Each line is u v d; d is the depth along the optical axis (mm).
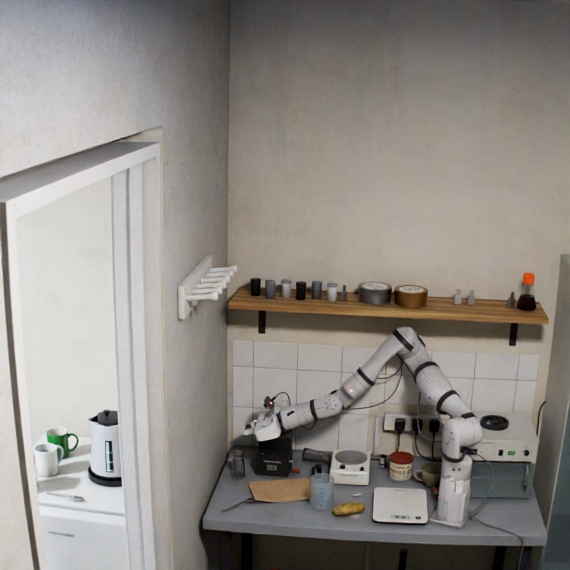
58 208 2969
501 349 2896
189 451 2458
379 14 2670
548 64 2637
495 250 2814
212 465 2826
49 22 1255
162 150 2006
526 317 2656
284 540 3187
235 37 2746
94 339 3075
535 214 2767
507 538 2475
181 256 2258
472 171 2760
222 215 2804
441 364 2930
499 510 2627
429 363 2712
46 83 1270
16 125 1173
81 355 3098
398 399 2981
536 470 2948
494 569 3032
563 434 2564
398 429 2954
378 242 2859
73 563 2623
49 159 1311
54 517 2585
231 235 2916
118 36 1603
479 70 2674
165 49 1960
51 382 3143
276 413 2890
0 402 1167
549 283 2818
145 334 2065
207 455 2733
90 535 2584
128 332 2070
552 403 2776
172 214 2136
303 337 2973
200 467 2626
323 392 3009
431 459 2984
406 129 2754
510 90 2676
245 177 2860
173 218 2148
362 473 2798
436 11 2643
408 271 2870
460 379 2935
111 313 3041
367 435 3030
